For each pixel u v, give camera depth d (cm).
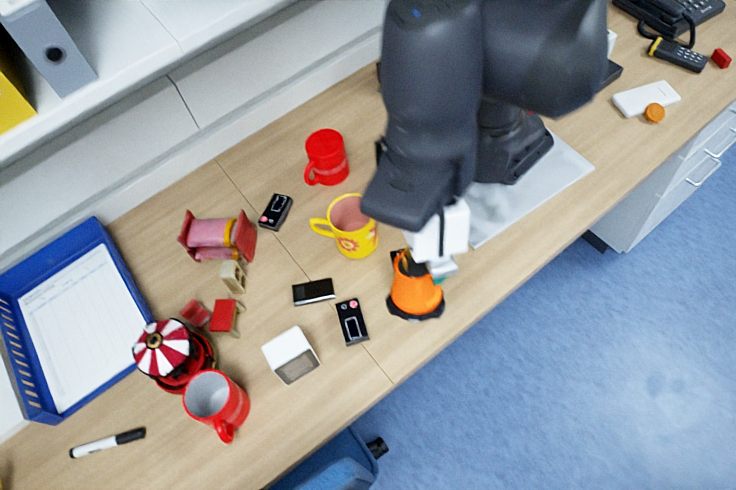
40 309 98.7
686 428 138.3
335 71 121.2
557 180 98.7
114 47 63.5
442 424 148.9
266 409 83.1
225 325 87.4
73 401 87.2
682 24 114.5
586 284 166.4
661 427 139.5
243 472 78.1
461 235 51.1
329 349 87.4
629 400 144.9
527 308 164.8
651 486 131.9
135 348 78.6
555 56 39.7
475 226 95.6
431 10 35.8
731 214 172.6
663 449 136.4
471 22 36.2
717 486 129.1
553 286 167.6
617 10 125.9
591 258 171.2
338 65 120.5
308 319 90.9
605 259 170.3
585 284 166.4
